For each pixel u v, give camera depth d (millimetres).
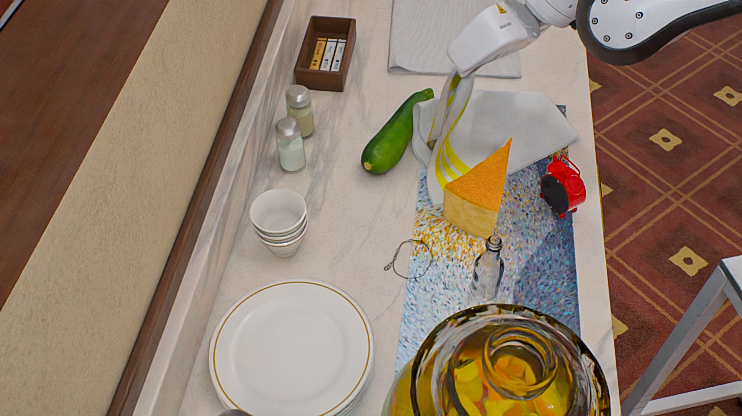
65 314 577
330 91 1124
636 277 1978
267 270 904
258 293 832
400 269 903
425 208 966
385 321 855
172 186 780
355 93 1120
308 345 797
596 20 691
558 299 870
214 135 906
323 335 805
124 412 680
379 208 968
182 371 780
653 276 1980
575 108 1092
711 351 1831
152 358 736
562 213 941
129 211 677
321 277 896
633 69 2550
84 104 624
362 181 1000
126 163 661
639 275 1983
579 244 926
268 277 897
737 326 1877
